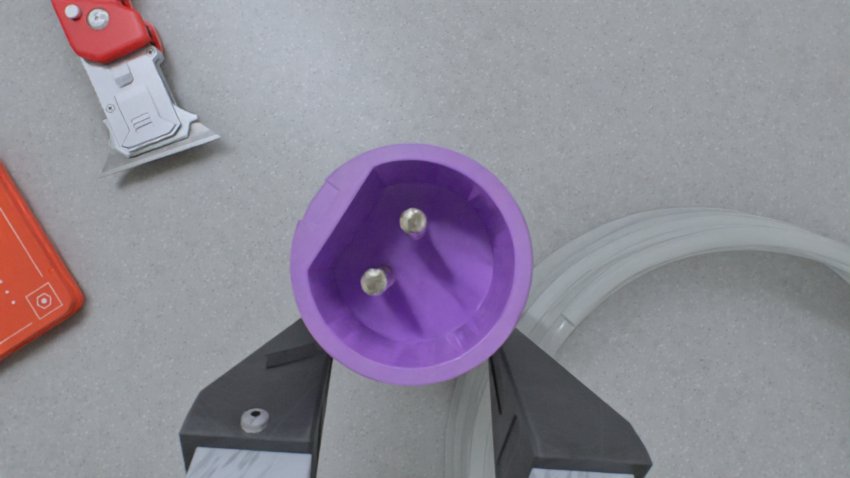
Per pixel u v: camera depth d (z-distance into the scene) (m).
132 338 0.259
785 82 0.269
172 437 0.256
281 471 0.103
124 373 0.258
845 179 0.266
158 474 0.255
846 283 0.263
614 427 0.121
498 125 0.266
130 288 0.260
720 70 0.269
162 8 0.269
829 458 0.258
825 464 0.258
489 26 0.269
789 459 0.258
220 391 0.114
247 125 0.266
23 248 0.249
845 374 0.260
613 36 0.270
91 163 0.264
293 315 0.260
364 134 0.266
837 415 0.259
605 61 0.269
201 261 0.261
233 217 0.263
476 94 0.267
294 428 0.106
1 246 0.249
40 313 0.247
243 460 0.103
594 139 0.266
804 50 0.270
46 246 0.253
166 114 0.251
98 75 0.252
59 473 0.255
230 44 0.268
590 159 0.266
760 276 0.263
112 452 0.256
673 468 0.257
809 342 0.261
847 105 0.268
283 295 0.261
